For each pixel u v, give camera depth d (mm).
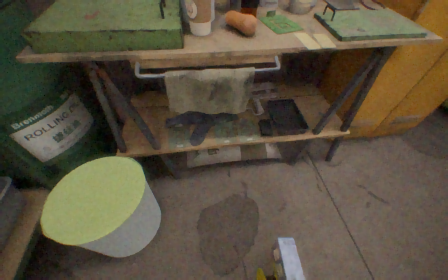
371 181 1229
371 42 655
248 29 640
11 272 692
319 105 1216
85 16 593
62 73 856
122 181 793
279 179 1218
